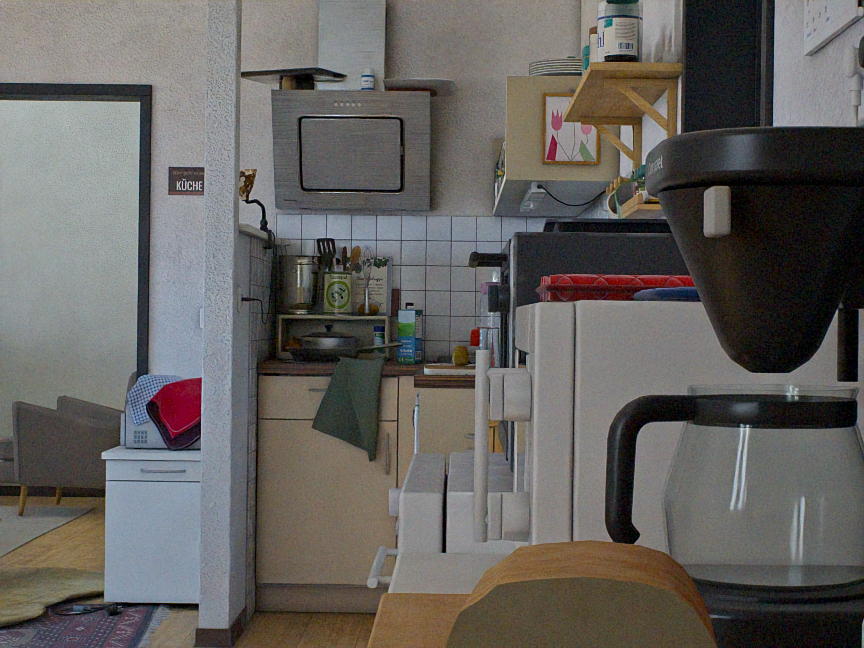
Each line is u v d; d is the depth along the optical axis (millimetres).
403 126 6506
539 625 661
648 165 1077
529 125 5039
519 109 5039
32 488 10108
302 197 6638
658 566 714
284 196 6637
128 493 6258
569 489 1304
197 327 6793
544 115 5026
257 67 6786
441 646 1052
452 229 6770
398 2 6778
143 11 6792
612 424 1015
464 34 6774
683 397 1023
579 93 3984
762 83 2603
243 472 5893
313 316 6541
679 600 654
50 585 6544
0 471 9119
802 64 2360
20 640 5596
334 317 6539
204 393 5561
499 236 6767
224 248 5558
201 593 5563
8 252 10114
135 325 10105
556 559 713
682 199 1009
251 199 6788
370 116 6491
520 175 5040
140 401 6388
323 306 6600
